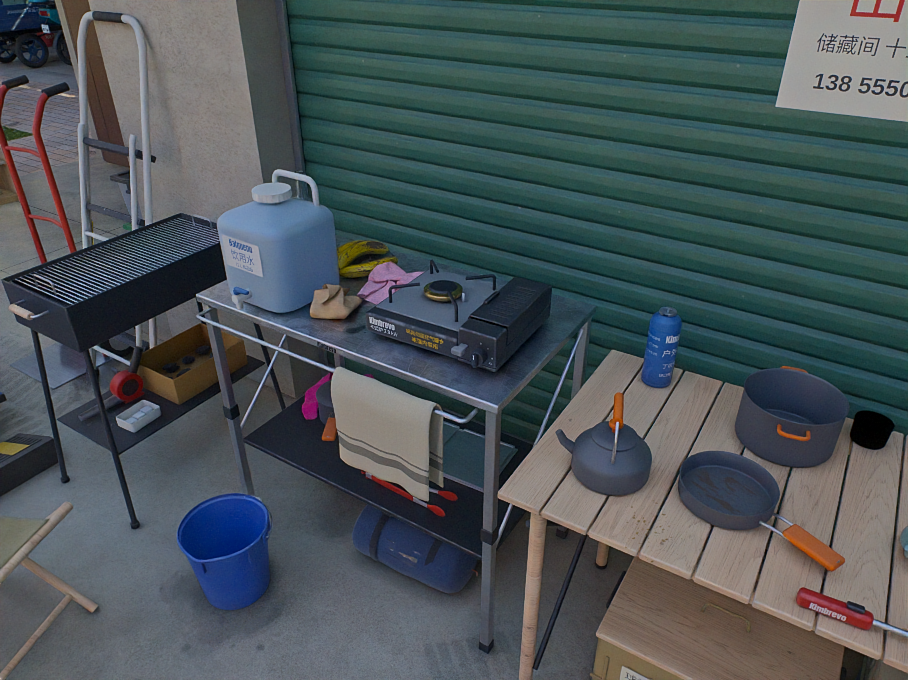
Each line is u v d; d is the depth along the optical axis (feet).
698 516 4.070
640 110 5.560
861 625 3.418
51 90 8.198
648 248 6.028
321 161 7.719
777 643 4.898
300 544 6.905
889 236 4.972
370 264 6.069
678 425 4.837
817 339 5.578
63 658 5.845
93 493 7.536
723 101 5.187
